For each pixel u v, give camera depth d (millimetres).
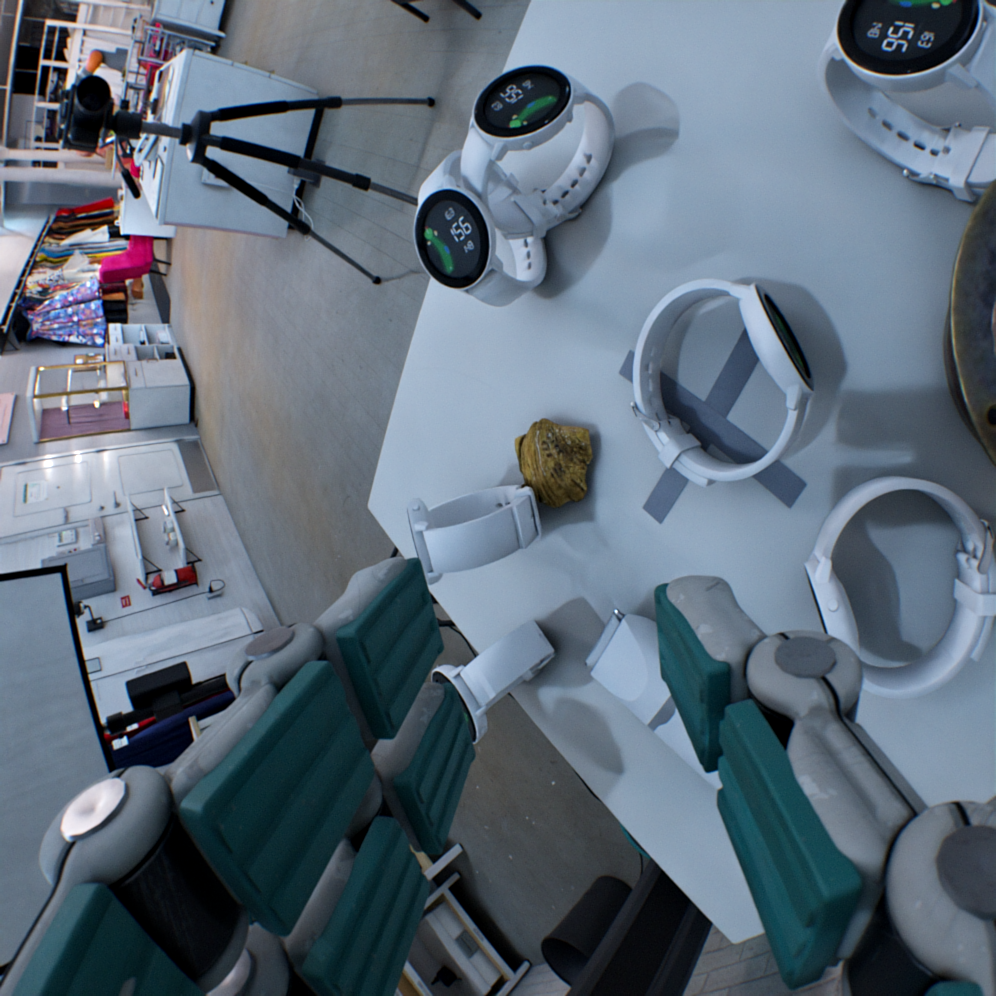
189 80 1249
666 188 172
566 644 255
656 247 181
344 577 2178
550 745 1392
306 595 2589
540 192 202
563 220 204
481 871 1831
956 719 119
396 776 65
